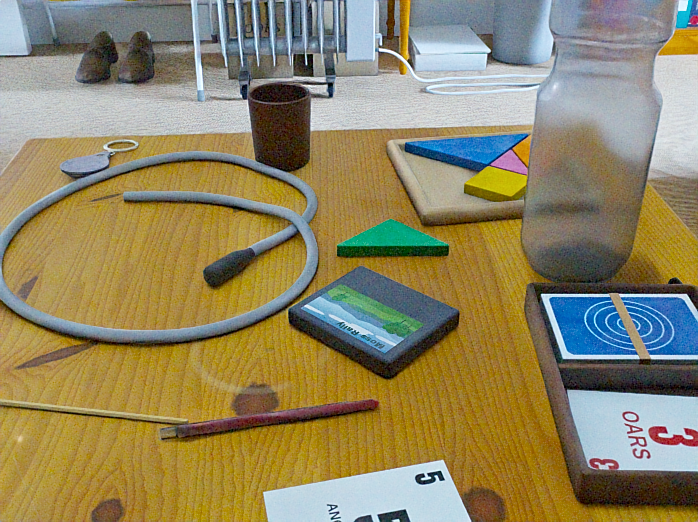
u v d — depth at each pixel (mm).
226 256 526
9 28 2460
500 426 402
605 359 421
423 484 368
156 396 424
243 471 377
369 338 445
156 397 423
